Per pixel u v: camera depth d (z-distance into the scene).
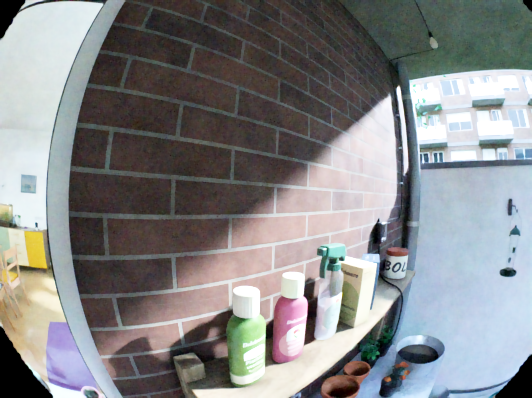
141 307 0.275
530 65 0.517
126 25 0.251
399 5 0.723
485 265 0.858
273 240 0.475
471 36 0.700
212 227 0.378
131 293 0.268
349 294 0.513
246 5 0.429
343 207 0.679
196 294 0.347
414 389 0.468
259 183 0.453
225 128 0.400
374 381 0.607
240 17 0.419
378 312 0.545
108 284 0.244
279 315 0.360
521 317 0.474
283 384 0.284
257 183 0.450
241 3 0.419
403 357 0.649
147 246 0.297
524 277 0.581
